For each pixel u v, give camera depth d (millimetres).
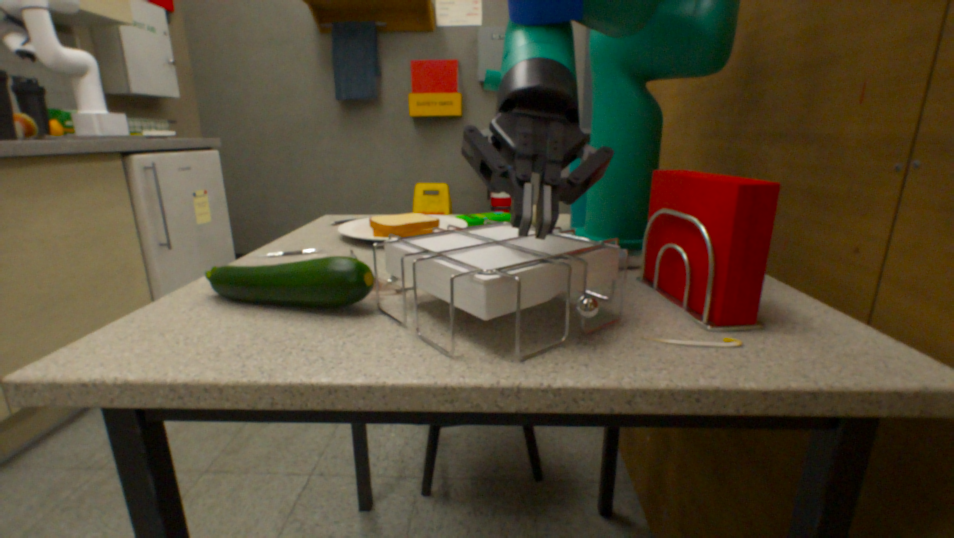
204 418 386
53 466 1313
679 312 443
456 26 2798
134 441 386
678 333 397
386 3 2648
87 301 1537
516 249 426
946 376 324
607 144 612
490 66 2776
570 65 419
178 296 500
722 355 357
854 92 461
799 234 542
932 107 379
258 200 3160
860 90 453
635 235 632
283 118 2999
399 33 2825
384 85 2913
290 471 1285
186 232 1972
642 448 1106
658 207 496
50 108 1866
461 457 1333
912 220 396
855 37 460
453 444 1390
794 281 551
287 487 1226
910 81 399
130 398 334
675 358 353
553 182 345
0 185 1265
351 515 1134
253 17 2840
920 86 389
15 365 1306
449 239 469
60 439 1430
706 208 410
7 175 1283
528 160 357
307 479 1254
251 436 1435
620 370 336
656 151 612
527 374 332
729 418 369
